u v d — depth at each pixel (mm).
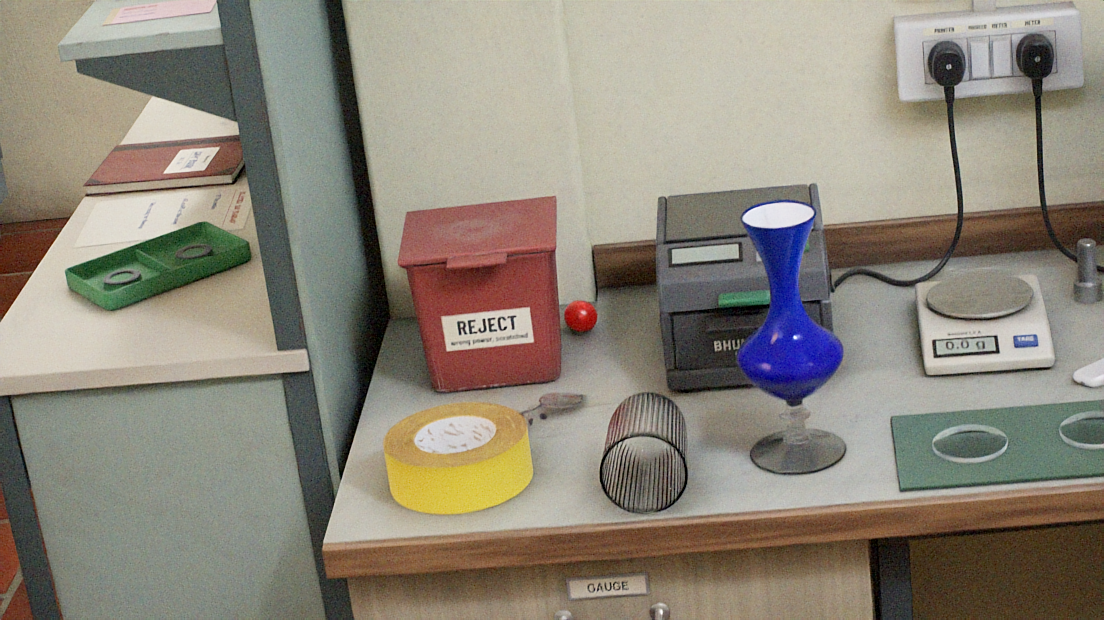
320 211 2367
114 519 2386
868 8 2470
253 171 2220
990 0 2441
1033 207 2540
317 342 2294
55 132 5379
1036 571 2728
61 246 2647
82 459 2360
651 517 2097
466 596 2155
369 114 2503
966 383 2271
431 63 2476
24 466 2401
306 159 2317
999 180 2537
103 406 2335
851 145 2532
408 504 2165
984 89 2452
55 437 2352
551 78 2475
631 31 2496
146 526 2387
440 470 2130
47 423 2346
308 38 2378
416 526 2134
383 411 2372
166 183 2785
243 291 2451
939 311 2347
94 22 2244
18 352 2370
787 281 2094
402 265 2321
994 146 2522
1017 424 2168
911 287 2503
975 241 2553
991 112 2507
